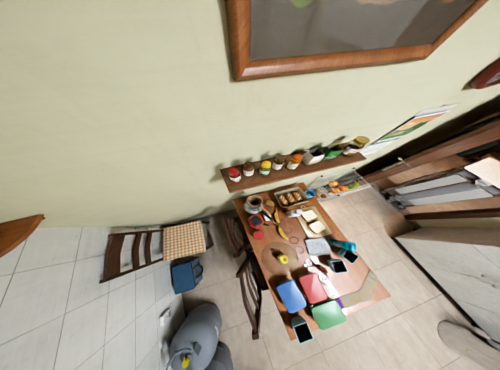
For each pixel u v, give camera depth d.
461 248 1.095
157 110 0.254
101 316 0.704
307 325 0.684
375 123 0.549
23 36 0.141
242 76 0.222
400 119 0.577
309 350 1.167
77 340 0.595
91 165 0.341
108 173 0.389
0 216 0.448
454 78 0.409
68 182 0.379
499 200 1.954
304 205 1.116
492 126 0.639
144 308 0.937
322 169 0.559
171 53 0.184
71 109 0.215
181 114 0.275
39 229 0.624
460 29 0.265
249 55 0.201
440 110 0.594
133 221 0.979
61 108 0.210
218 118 0.310
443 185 1.322
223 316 1.274
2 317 0.460
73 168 0.334
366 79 0.320
